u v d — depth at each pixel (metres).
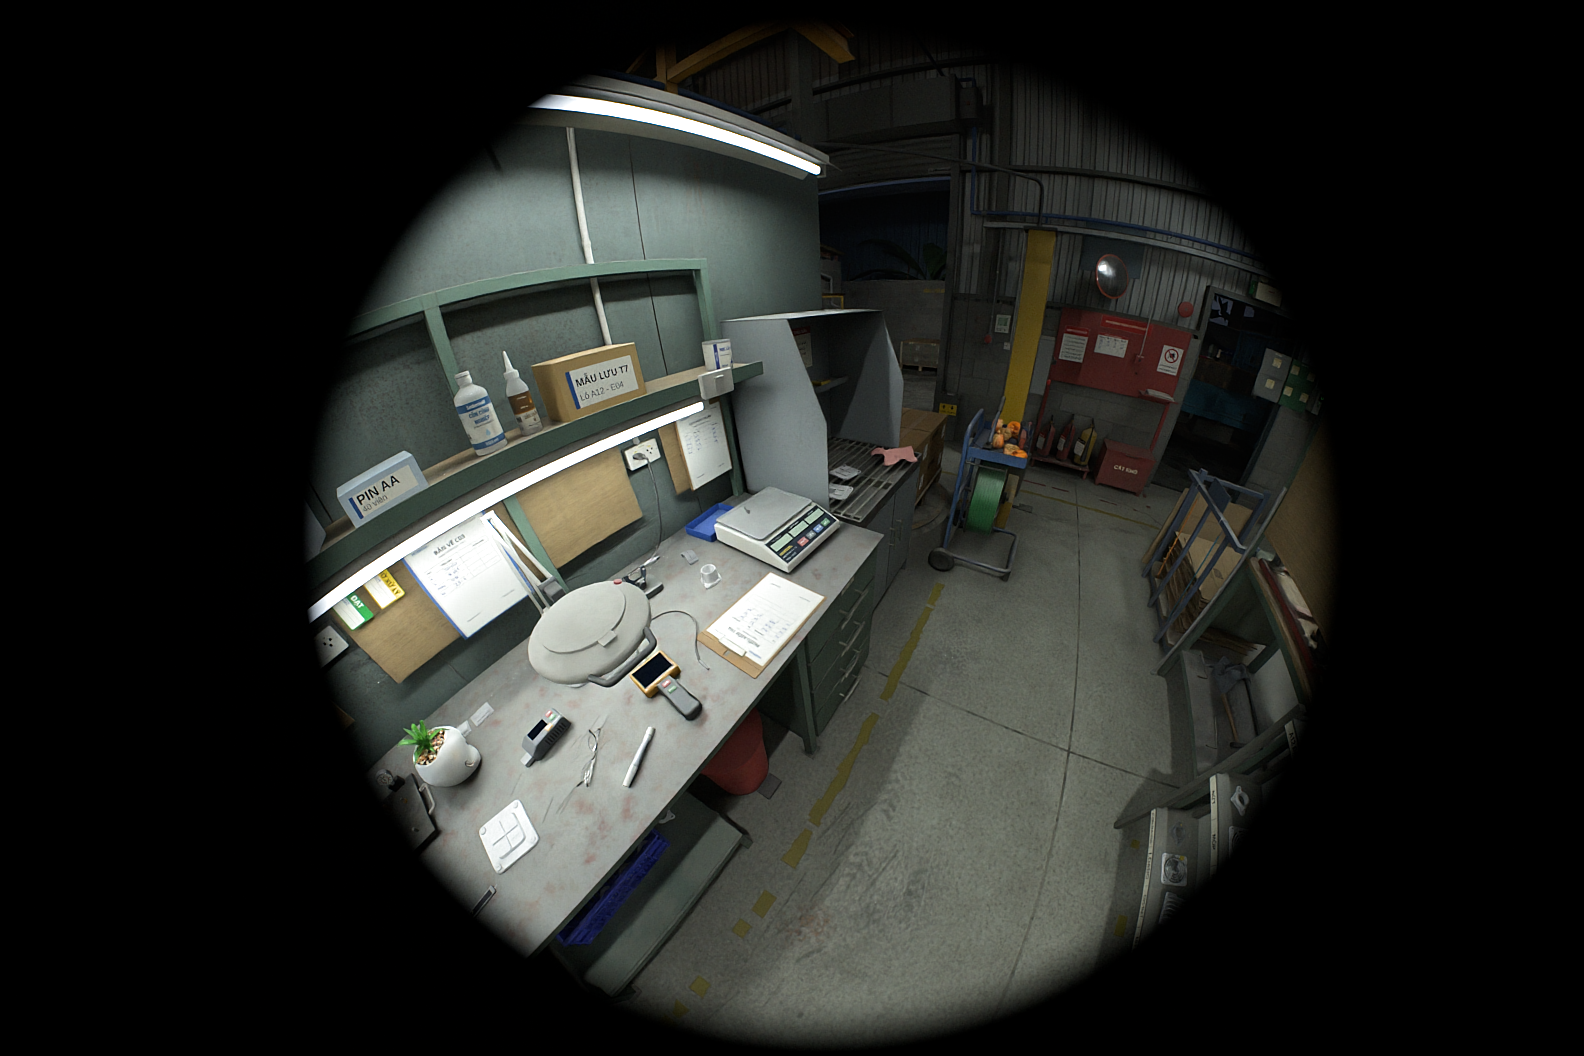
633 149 0.708
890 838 1.139
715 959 0.795
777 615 0.985
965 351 3.624
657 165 0.789
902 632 1.952
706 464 1.317
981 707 1.557
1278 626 0.791
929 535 2.685
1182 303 2.234
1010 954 0.754
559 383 0.665
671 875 0.897
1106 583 2.163
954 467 3.650
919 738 1.461
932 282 7.635
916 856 1.078
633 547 1.215
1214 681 1.235
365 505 0.403
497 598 0.779
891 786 1.302
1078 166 2.146
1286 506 0.859
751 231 1.188
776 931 0.885
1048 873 0.955
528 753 0.616
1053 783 1.231
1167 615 1.752
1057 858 0.992
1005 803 1.198
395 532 0.437
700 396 1.001
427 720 0.655
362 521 0.402
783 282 1.436
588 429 0.729
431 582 0.624
